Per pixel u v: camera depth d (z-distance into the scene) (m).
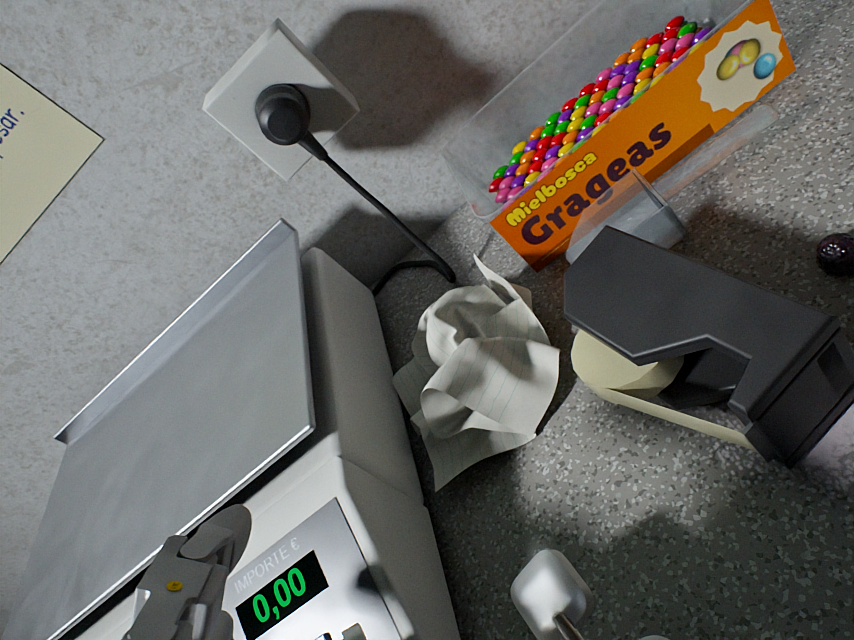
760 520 0.296
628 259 0.359
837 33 0.434
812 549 0.276
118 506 0.493
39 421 0.692
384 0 0.521
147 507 0.459
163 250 0.607
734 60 0.423
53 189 0.554
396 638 0.326
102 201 0.569
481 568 0.383
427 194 0.628
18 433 0.695
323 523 0.362
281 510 0.387
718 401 0.338
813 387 0.278
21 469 0.724
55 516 0.570
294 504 0.382
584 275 0.375
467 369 0.404
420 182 0.619
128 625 0.429
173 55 0.514
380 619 0.333
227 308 0.578
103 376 0.675
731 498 0.310
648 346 0.317
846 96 0.400
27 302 0.610
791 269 0.358
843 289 0.332
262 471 0.393
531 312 0.441
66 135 0.531
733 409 0.275
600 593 0.327
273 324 0.492
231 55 0.522
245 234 0.614
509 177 0.546
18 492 0.743
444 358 0.444
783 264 0.363
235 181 0.583
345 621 0.342
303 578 0.359
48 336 0.635
